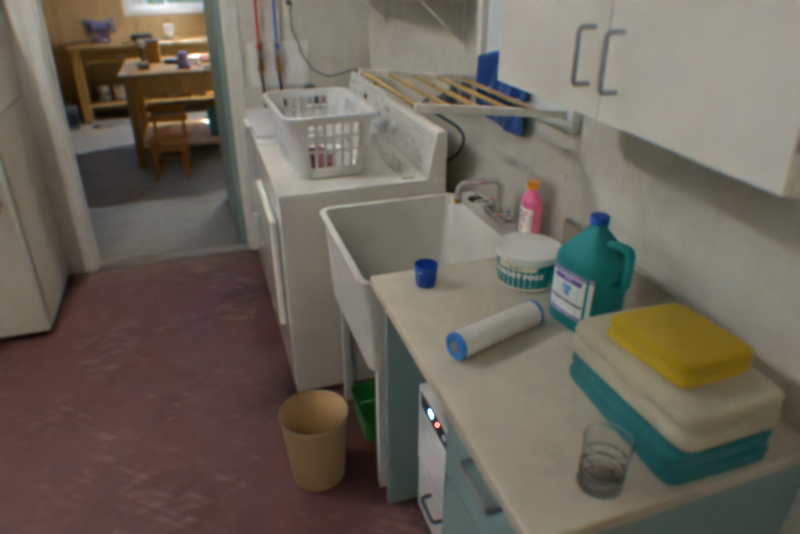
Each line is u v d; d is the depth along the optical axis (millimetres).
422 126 2372
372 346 1837
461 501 1311
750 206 1160
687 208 1324
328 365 2552
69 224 3425
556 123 1722
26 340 2933
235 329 3034
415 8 2728
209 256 3764
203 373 2713
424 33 2669
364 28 3463
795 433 1101
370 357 1867
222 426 2408
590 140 1629
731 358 997
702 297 1318
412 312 1489
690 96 873
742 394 980
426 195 2315
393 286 1605
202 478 2164
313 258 2305
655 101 944
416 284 1607
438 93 2618
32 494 2079
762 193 1128
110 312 3172
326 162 2289
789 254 1090
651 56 937
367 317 1784
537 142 1895
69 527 1960
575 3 1101
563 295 1405
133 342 2926
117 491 2102
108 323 3076
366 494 2106
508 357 1323
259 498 2086
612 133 1535
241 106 3428
